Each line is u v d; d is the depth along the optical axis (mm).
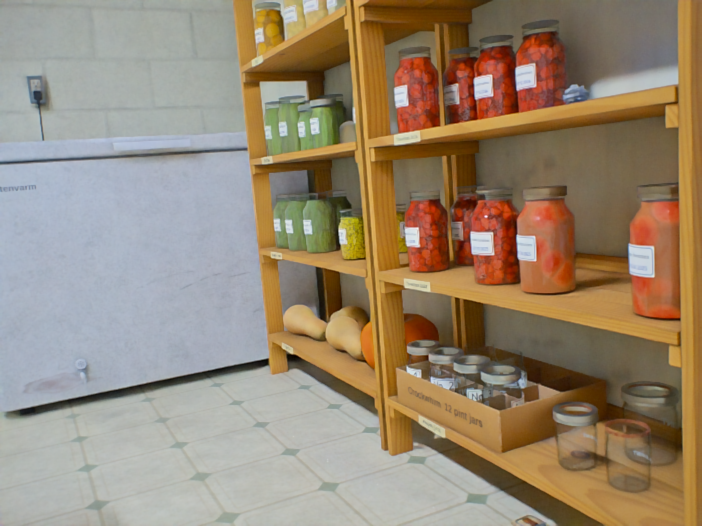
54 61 2703
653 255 892
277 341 2248
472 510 1331
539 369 1497
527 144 1474
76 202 2106
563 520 1269
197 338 2315
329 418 1894
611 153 1273
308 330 2183
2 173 2009
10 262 2040
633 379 1300
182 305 2282
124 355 2213
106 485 1584
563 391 1415
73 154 2087
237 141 2310
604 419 1348
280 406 2027
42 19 2671
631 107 862
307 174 2589
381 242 1543
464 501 1369
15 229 2038
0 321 2043
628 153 1239
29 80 2631
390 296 1567
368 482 1486
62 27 2704
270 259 2296
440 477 1482
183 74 2928
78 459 1753
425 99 1406
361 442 1708
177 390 2272
